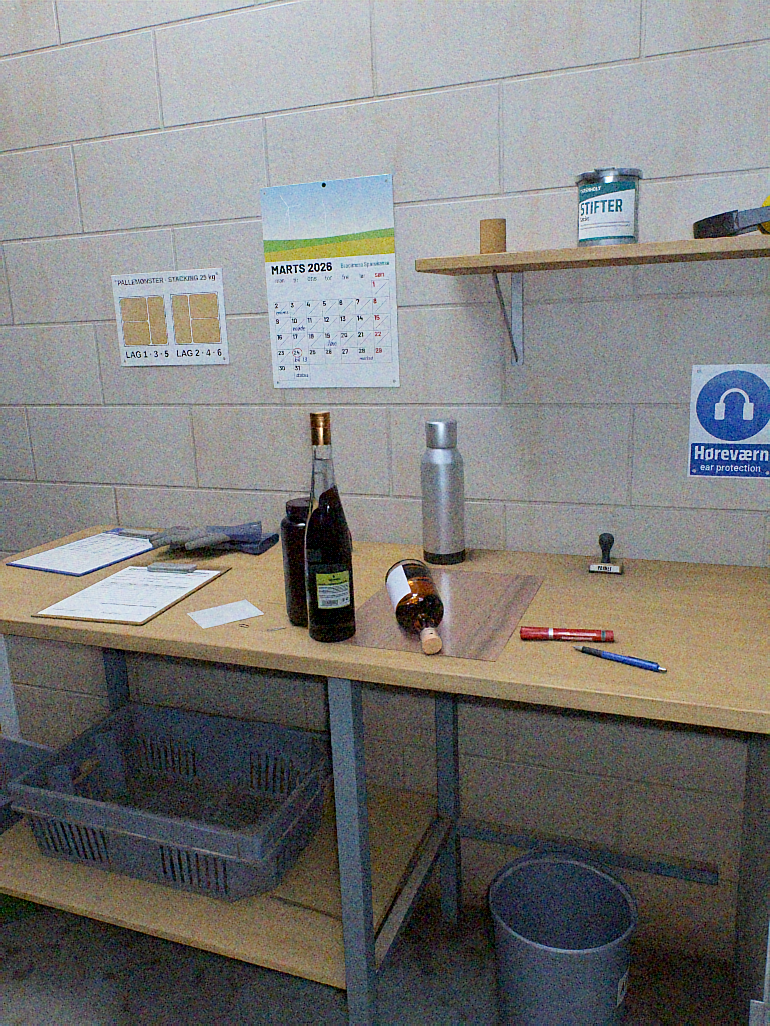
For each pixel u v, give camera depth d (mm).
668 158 1429
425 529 1618
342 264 1687
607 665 1126
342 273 1691
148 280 1863
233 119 1701
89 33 1774
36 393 2061
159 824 1533
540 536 1673
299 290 1735
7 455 2145
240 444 1880
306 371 1773
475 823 1827
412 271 1640
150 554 1772
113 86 1783
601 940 1566
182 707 2131
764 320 1434
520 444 1643
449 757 1791
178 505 1984
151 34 1723
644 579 1475
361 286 1683
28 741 2145
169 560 1721
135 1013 1681
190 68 1709
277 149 1682
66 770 1765
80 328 1965
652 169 1442
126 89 1774
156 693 2152
